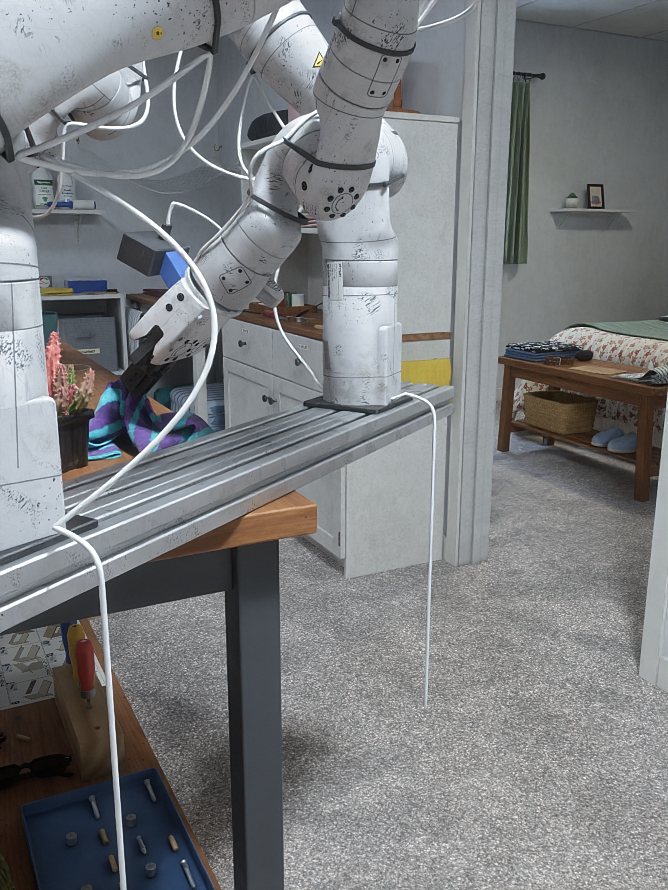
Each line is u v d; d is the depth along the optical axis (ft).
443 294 8.811
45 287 13.762
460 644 7.608
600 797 5.547
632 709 6.577
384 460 8.934
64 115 2.885
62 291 13.063
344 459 2.984
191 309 2.879
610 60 18.205
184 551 2.414
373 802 5.488
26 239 1.750
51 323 5.307
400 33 2.276
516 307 18.522
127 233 2.957
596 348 14.191
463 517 9.274
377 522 9.072
